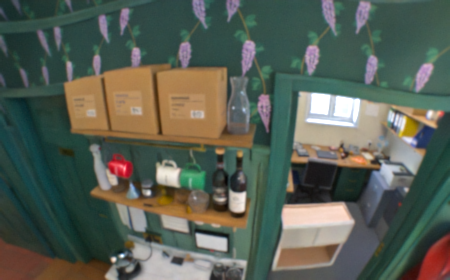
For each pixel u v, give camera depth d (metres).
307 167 2.782
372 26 0.633
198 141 0.777
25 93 1.117
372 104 2.976
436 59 0.623
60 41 0.923
